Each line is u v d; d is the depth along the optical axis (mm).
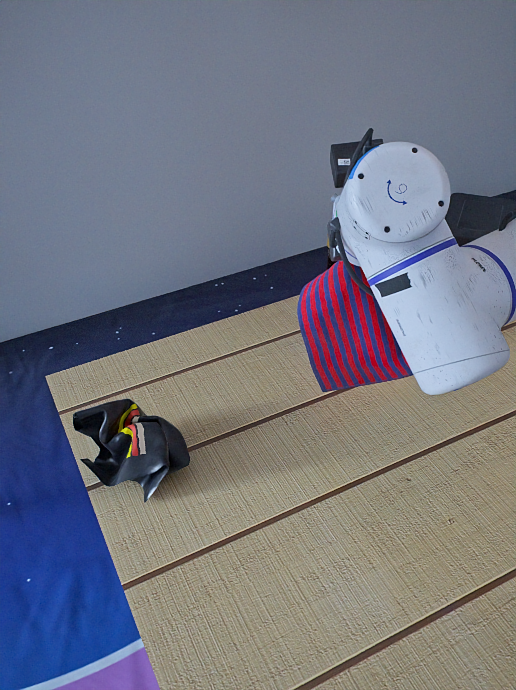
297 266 1283
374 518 822
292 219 1261
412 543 793
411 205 615
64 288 1121
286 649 697
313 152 1196
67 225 1059
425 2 1127
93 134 995
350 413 966
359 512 830
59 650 705
